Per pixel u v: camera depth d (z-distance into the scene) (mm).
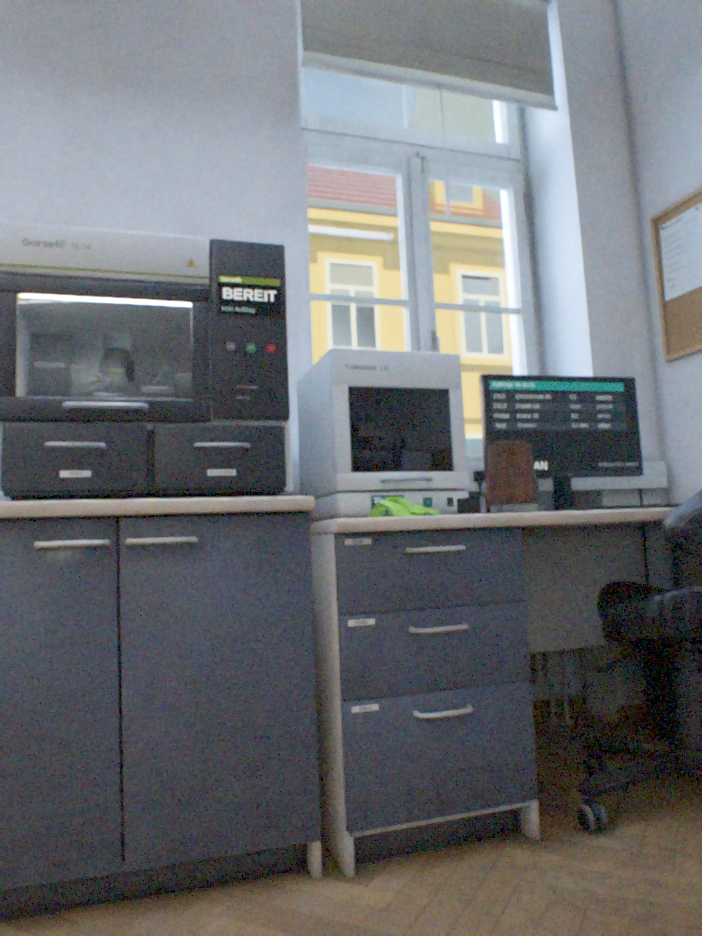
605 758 2097
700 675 1697
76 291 1447
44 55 2114
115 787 1309
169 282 1513
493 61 2665
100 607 1340
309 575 1471
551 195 2824
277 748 1409
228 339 1533
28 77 2091
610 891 1306
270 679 1421
